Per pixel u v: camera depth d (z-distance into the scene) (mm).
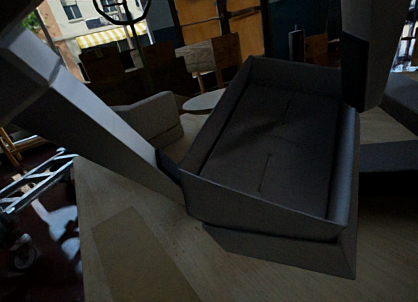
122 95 1986
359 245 151
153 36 3313
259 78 132
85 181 352
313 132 107
